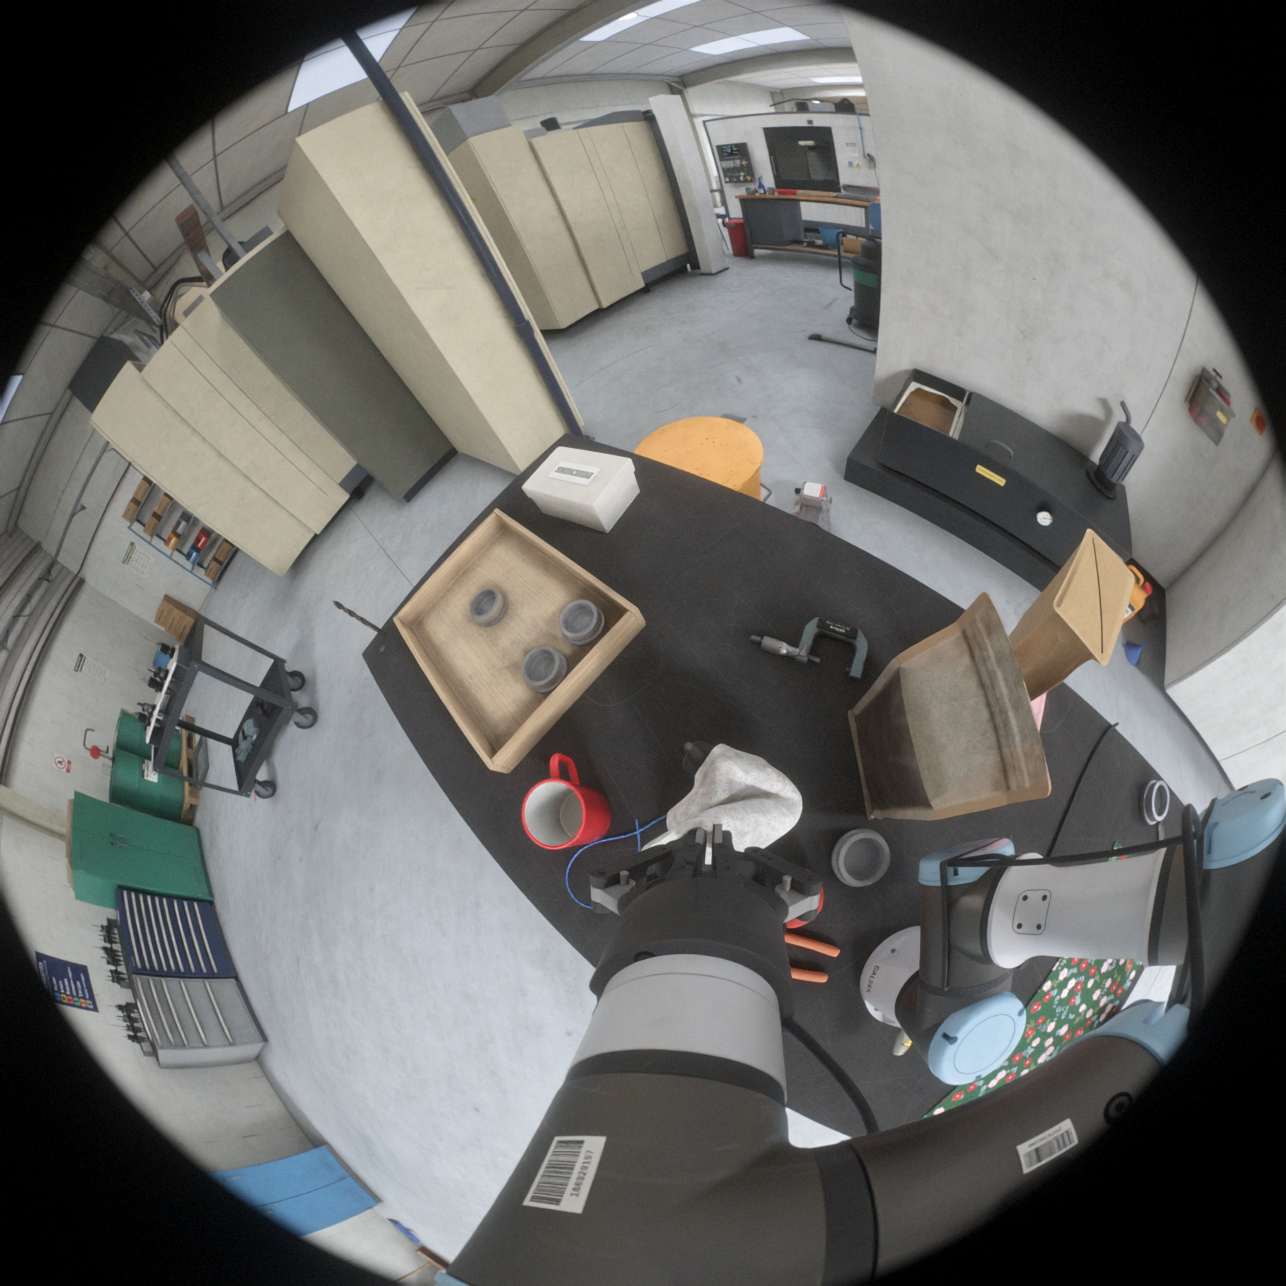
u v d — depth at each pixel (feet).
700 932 0.349
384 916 4.311
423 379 5.581
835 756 1.429
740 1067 0.187
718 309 8.541
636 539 2.145
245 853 5.649
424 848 4.606
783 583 1.794
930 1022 0.538
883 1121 0.610
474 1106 2.739
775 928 0.399
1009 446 2.943
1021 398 2.905
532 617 2.108
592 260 8.350
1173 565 1.901
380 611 6.842
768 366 6.722
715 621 1.816
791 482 5.319
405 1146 2.240
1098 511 2.282
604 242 8.091
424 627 2.345
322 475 8.139
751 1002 0.269
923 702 0.850
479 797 1.787
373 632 6.663
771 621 1.737
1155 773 0.727
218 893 5.496
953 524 4.123
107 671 6.819
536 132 5.085
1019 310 1.981
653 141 5.732
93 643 6.345
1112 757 0.910
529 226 6.561
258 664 8.102
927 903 0.728
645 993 0.284
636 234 8.442
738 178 10.197
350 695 6.208
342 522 9.255
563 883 1.516
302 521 8.330
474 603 2.179
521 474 2.729
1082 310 1.227
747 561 1.895
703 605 1.866
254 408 5.633
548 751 1.787
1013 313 2.083
